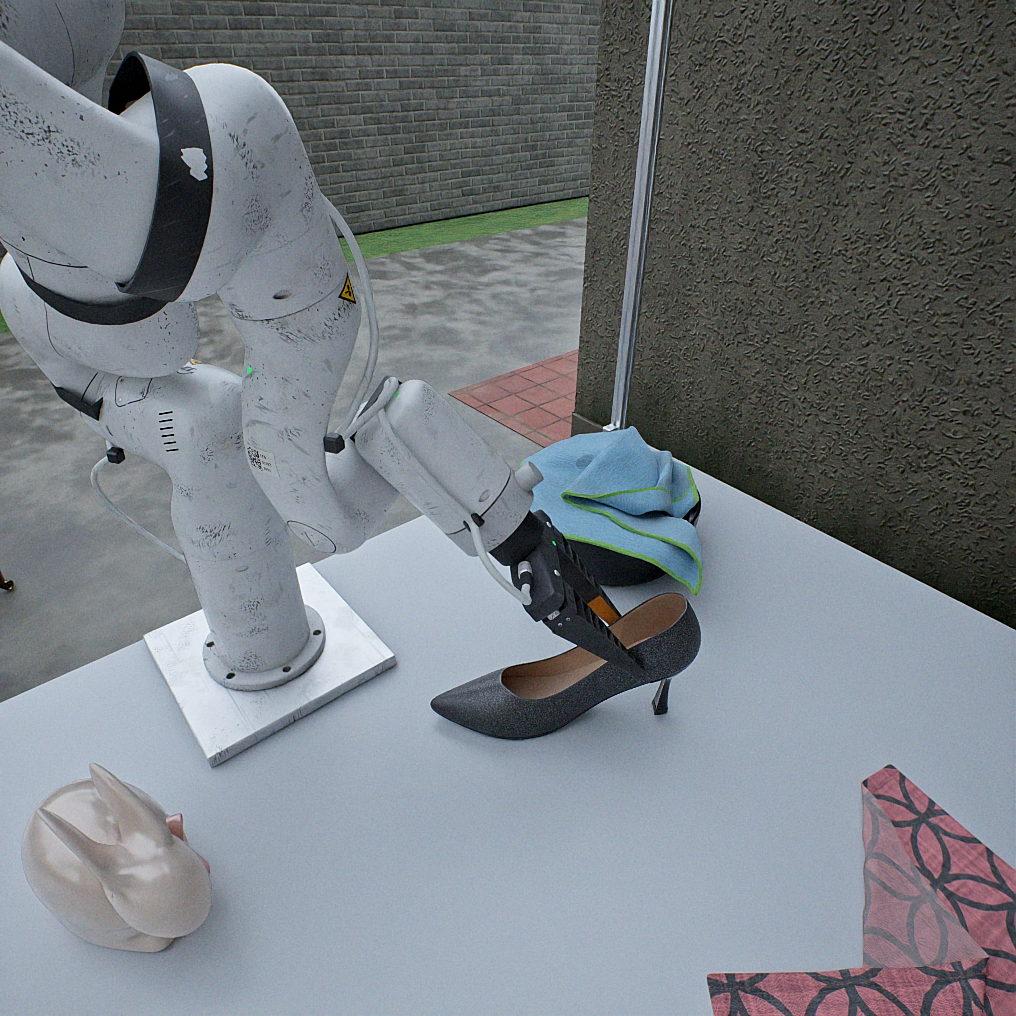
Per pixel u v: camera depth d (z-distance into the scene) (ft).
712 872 1.760
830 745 2.085
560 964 1.579
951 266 4.015
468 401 9.342
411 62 16.357
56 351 1.586
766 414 5.390
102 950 1.585
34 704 2.183
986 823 1.867
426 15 16.071
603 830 1.856
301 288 1.331
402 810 1.901
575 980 1.551
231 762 2.020
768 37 4.308
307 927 1.640
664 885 1.733
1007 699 2.230
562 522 2.570
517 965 1.576
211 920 1.649
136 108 1.022
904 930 1.625
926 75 3.744
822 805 1.918
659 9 2.633
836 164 4.294
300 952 1.593
